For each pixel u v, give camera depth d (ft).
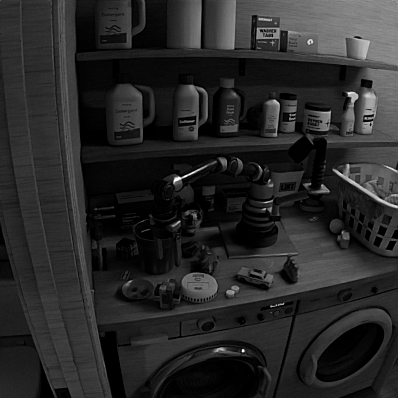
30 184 2.001
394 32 5.896
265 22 4.695
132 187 5.912
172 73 5.312
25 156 1.928
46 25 1.701
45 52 1.760
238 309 4.056
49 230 2.187
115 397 5.568
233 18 4.555
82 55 3.992
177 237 3.427
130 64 5.097
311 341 5.163
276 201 4.480
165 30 5.011
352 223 5.609
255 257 4.858
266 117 5.047
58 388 2.775
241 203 5.904
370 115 5.535
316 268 4.638
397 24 5.840
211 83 5.527
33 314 2.409
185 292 4.028
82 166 4.734
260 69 5.621
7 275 5.379
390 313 5.436
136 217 5.407
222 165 3.830
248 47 5.421
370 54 5.973
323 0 5.352
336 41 5.718
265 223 4.926
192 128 4.792
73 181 2.259
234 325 4.489
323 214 6.011
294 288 4.273
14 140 1.874
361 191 4.800
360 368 5.682
